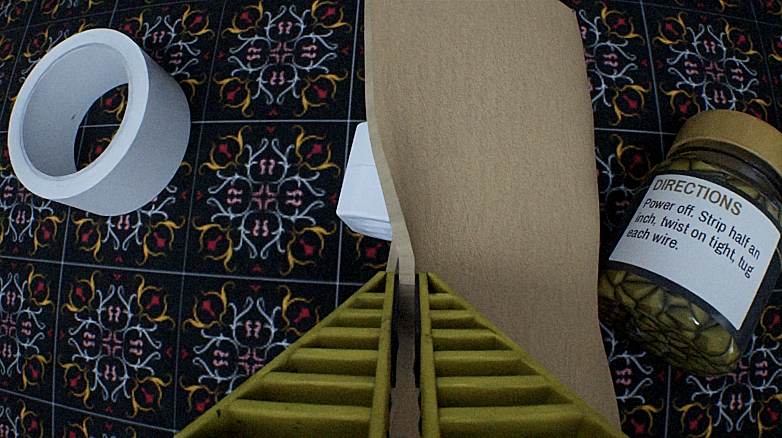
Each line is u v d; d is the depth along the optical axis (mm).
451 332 96
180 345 248
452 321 104
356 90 268
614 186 246
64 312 257
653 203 186
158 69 246
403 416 121
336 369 89
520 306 156
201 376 244
